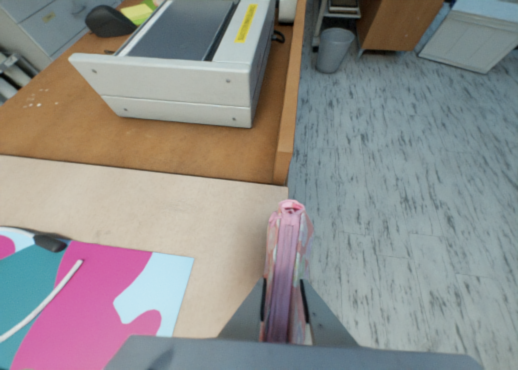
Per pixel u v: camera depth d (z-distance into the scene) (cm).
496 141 150.7
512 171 137.4
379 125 160.3
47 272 23.5
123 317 21.2
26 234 24.9
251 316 11.4
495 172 137.2
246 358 7.1
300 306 15.8
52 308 21.7
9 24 113.5
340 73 195.2
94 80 32.1
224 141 37.1
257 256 24.2
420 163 141.6
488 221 120.2
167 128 38.9
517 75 190.5
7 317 21.3
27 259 24.2
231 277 23.1
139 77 30.4
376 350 7.2
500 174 136.4
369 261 109.8
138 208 27.5
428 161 142.4
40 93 44.7
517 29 161.1
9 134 38.6
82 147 36.8
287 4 53.3
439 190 130.8
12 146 37.1
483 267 107.6
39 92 44.9
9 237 25.6
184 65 27.9
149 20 43.2
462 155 144.6
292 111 25.6
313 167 140.9
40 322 21.1
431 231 117.6
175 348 7.6
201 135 37.9
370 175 137.1
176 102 34.2
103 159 35.4
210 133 38.2
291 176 137.4
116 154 35.9
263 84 45.4
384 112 167.6
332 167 140.7
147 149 36.4
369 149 148.3
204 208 27.4
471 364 6.6
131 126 39.3
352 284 104.3
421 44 219.9
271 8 42.4
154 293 22.3
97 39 56.3
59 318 21.2
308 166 141.4
